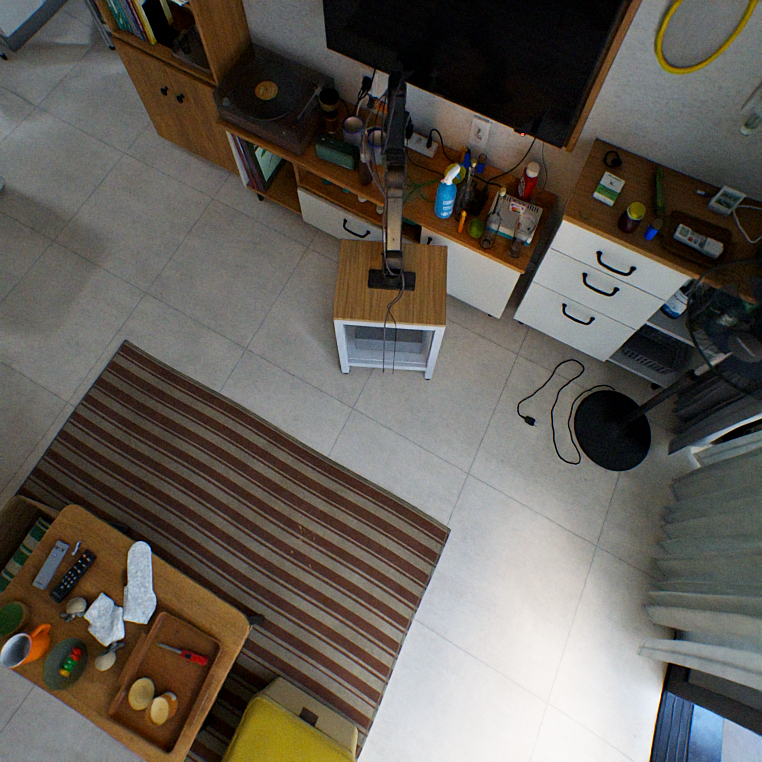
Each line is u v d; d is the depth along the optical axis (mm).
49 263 2603
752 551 1564
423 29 1639
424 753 1906
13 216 2695
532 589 2097
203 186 2769
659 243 1687
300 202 2441
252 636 2027
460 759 1900
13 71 3014
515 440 2306
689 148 1709
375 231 2315
